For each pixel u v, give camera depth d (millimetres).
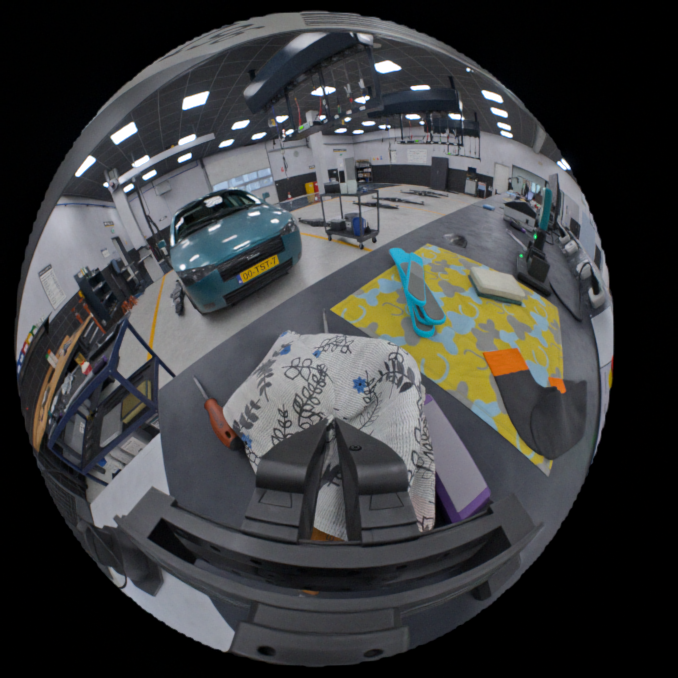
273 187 9829
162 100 1236
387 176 10928
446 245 407
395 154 9338
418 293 204
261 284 2310
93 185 2011
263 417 140
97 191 2499
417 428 101
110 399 893
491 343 192
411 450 94
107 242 3629
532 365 151
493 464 109
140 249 3867
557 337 155
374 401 154
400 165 9633
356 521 53
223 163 7408
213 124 3624
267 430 136
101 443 624
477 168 5938
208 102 2259
